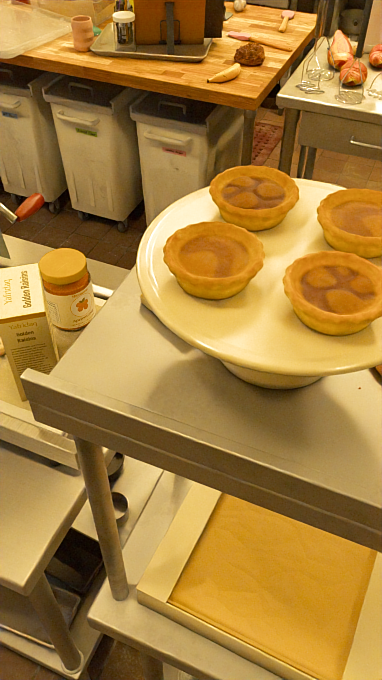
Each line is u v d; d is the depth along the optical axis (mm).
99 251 2833
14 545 875
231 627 765
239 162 2916
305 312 383
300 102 1960
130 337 535
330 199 474
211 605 784
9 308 828
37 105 2583
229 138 2623
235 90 1968
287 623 769
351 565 823
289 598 791
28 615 1426
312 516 428
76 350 523
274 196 482
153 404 482
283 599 790
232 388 494
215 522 866
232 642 748
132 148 2679
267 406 481
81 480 951
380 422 471
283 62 2139
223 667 763
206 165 2439
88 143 2577
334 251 423
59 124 2570
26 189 2937
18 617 1422
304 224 489
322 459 447
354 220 459
